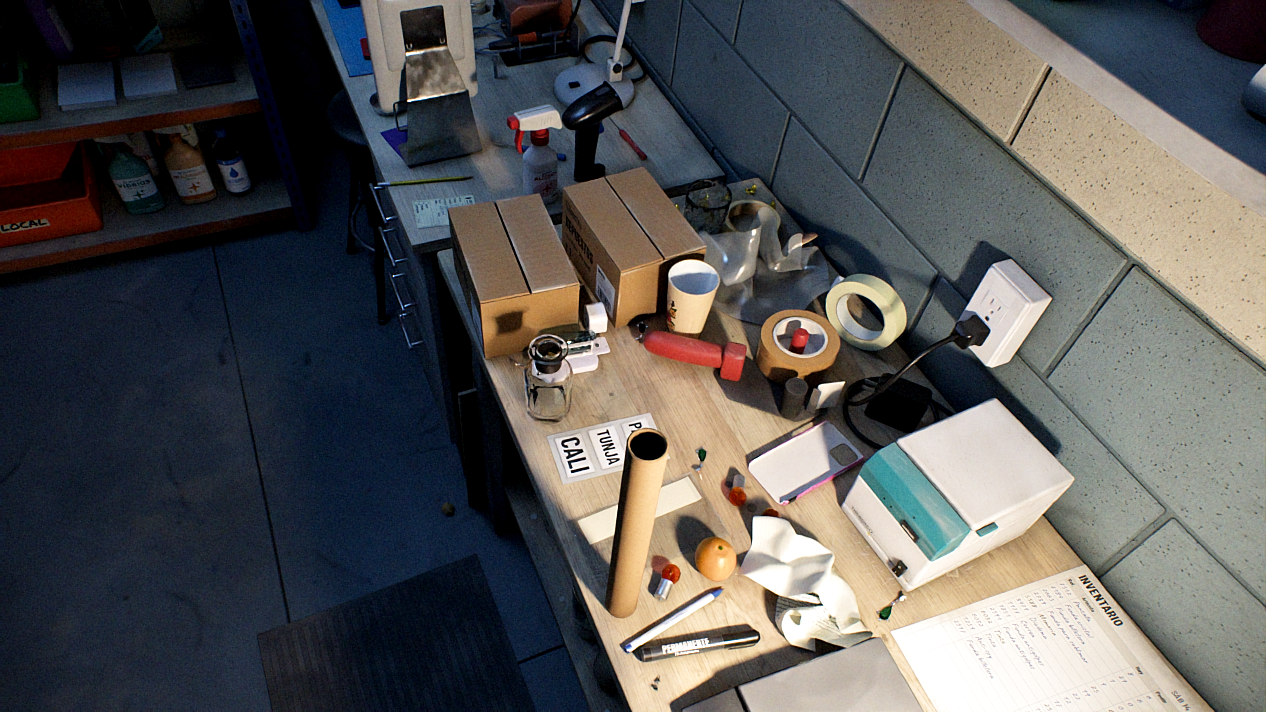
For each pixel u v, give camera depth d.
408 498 2.018
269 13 2.483
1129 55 0.631
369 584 1.876
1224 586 0.899
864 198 1.259
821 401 1.158
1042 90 0.930
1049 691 0.950
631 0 1.643
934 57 1.061
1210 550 0.905
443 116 1.525
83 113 2.131
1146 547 0.971
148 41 2.317
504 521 1.937
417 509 2.000
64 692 1.703
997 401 1.028
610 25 1.951
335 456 2.080
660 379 1.200
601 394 1.176
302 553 1.914
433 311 1.600
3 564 1.862
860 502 1.030
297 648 1.775
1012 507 0.935
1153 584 0.977
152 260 2.464
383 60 1.454
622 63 1.735
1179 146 0.584
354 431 2.130
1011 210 1.014
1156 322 0.881
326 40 1.829
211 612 1.818
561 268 1.160
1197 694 0.962
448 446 2.118
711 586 1.003
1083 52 0.631
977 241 1.077
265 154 2.643
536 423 1.137
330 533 1.949
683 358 1.192
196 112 2.187
